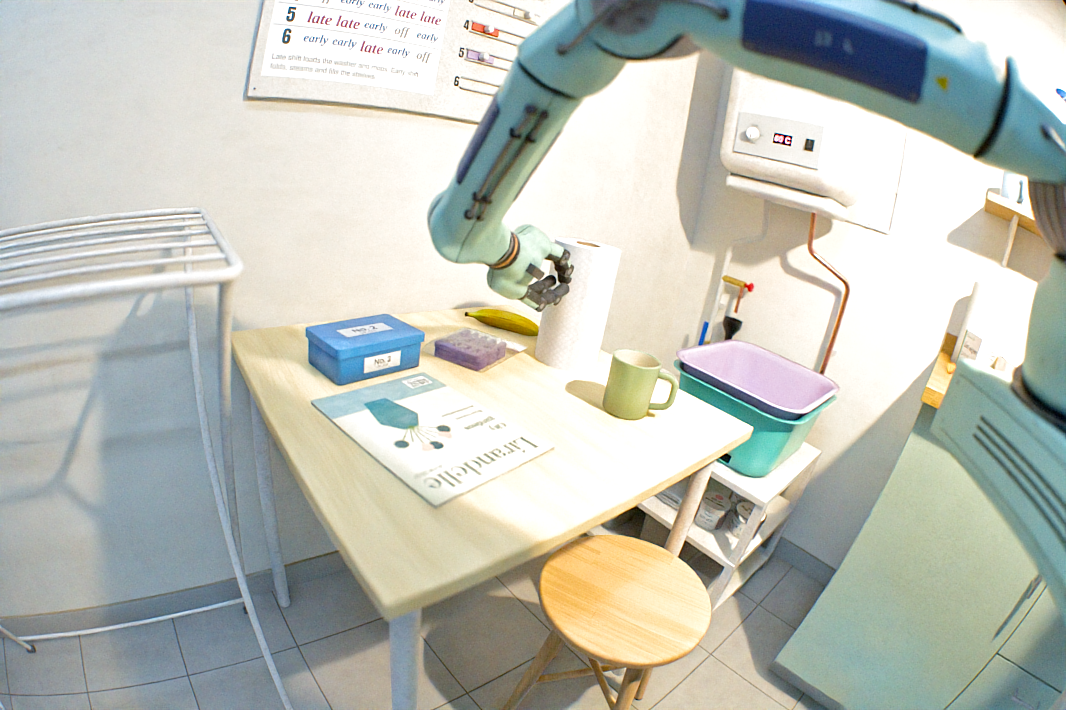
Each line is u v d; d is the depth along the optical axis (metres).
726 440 0.774
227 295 0.397
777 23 0.252
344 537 0.454
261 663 0.935
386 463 0.576
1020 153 0.178
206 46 0.630
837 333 1.343
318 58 0.758
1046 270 0.793
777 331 1.545
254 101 0.736
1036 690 0.414
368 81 0.839
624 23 0.315
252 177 0.796
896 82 0.222
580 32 0.331
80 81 0.499
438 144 1.011
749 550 1.219
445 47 0.901
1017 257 0.871
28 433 0.631
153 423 0.827
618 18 0.315
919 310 1.155
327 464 0.557
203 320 0.836
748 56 0.287
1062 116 0.137
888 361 1.253
